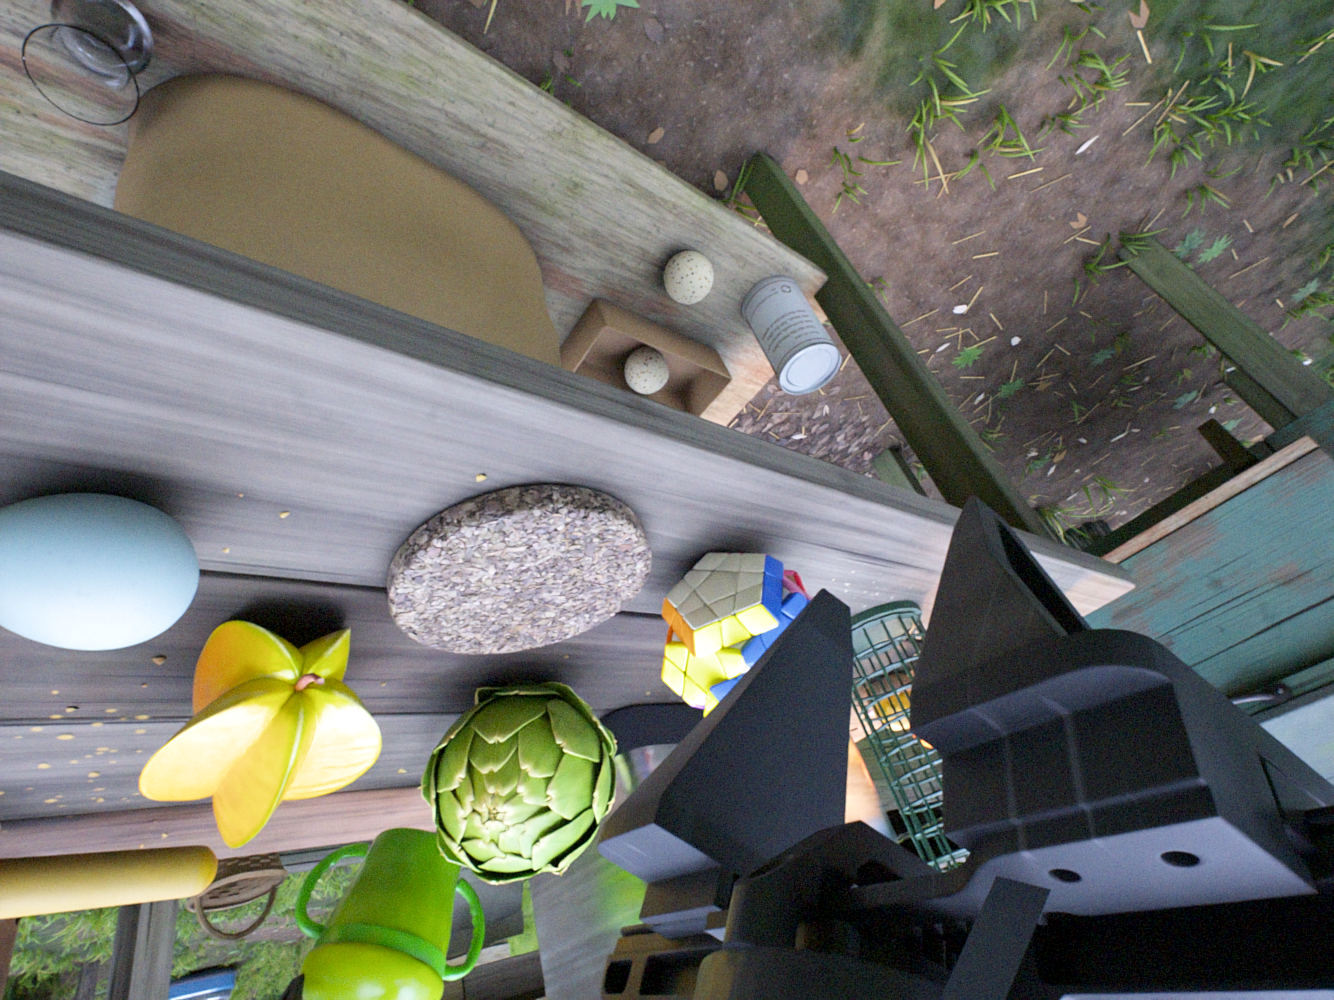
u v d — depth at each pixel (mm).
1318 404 1090
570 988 444
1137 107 1098
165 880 369
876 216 1123
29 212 146
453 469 232
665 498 281
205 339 169
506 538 248
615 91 855
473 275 519
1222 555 895
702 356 822
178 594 191
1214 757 65
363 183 488
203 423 189
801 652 168
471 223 566
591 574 286
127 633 184
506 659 358
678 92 878
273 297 174
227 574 247
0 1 441
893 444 1693
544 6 763
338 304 187
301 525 232
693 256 711
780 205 915
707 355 834
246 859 1655
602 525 260
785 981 85
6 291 148
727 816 141
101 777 335
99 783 340
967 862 83
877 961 97
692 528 306
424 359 196
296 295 180
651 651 404
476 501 243
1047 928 87
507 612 291
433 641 293
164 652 269
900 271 1235
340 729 251
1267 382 1145
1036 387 1670
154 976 1328
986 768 82
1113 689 72
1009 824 76
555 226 672
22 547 171
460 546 244
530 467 242
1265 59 1077
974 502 145
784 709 158
